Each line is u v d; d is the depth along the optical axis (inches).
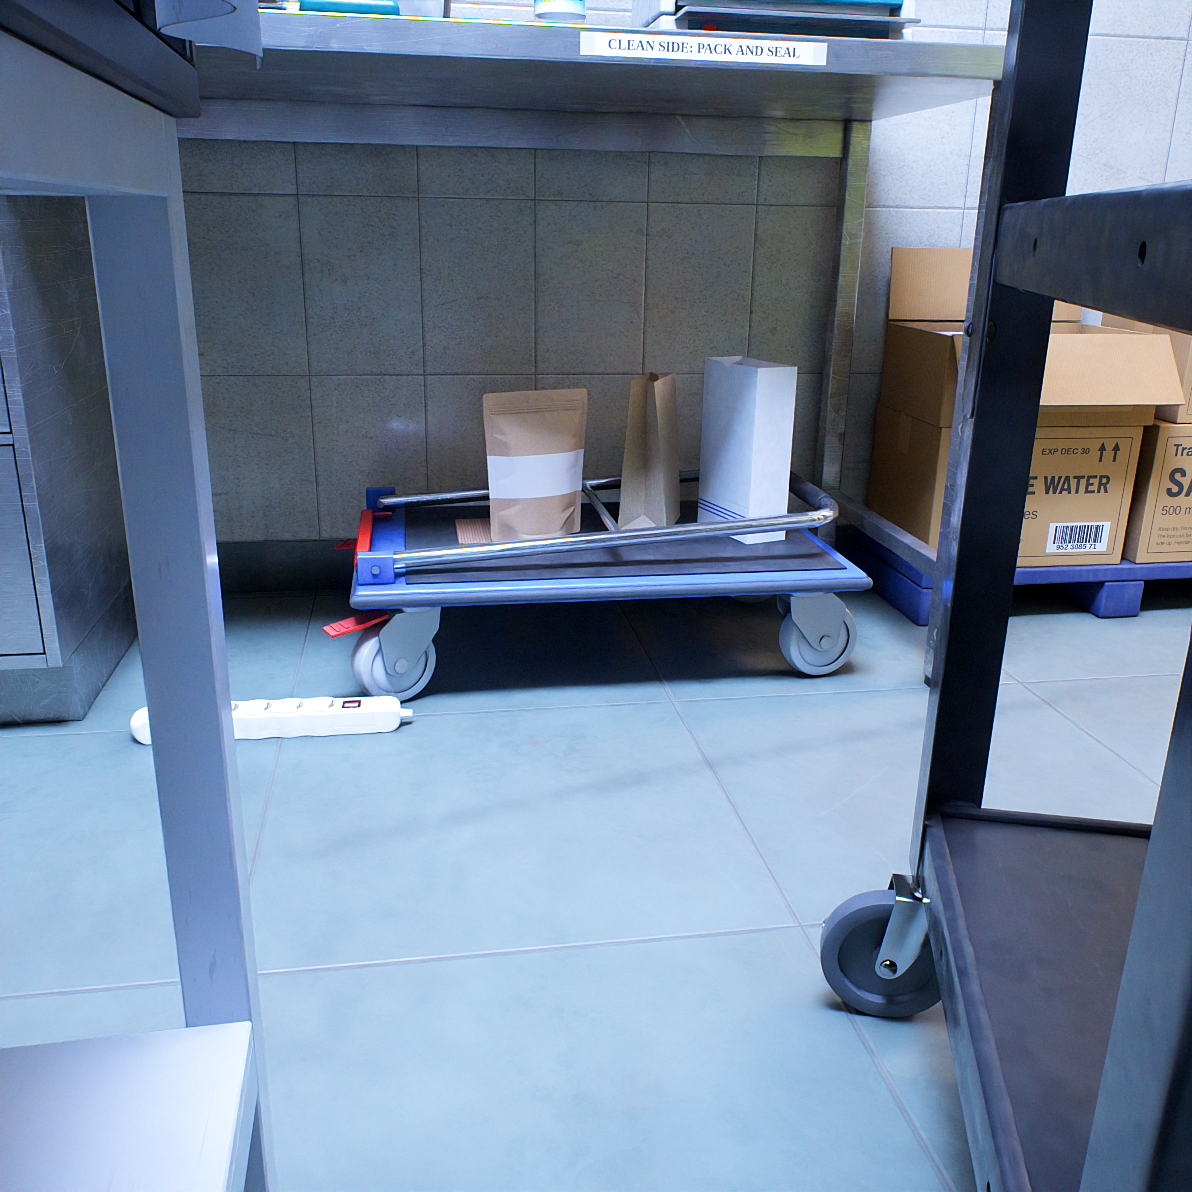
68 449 58.88
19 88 11.14
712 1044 36.83
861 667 68.87
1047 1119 23.90
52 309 57.07
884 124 77.54
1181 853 13.66
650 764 55.94
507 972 40.19
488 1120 33.54
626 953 41.36
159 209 19.09
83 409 61.86
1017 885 32.50
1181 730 13.96
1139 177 81.84
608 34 50.38
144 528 20.73
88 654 61.11
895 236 80.17
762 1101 34.46
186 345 20.00
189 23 16.97
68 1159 20.75
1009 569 34.01
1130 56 78.92
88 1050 23.47
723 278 79.04
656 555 65.80
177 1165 20.66
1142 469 76.55
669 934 42.52
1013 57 28.35
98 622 63.25
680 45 51.04
